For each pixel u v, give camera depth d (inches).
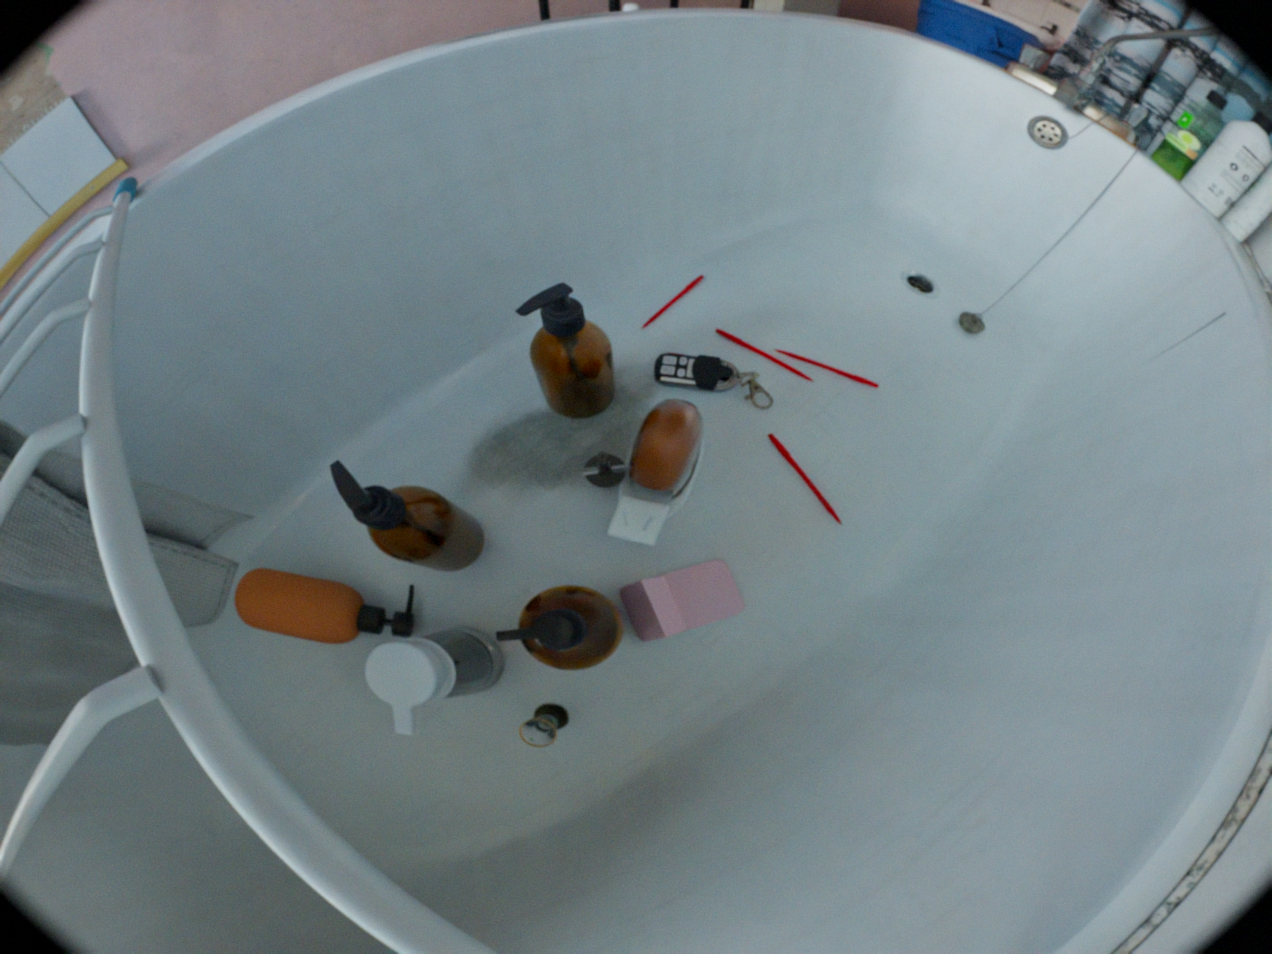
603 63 11.25
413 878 12.64
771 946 4.28
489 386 21.60
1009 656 8.44
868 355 22.48
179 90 13.28
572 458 20.35
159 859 6.43
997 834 4.10
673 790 13.59
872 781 7.98
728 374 20.78
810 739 11.80
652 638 16.47
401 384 20.13
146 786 9.27
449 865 13.31
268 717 15.81
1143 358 12.50
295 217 10.45
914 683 10.73
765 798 10.08
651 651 17.54
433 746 15.91
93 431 2.63
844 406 21.35
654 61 12.06
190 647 2.31
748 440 20.67
